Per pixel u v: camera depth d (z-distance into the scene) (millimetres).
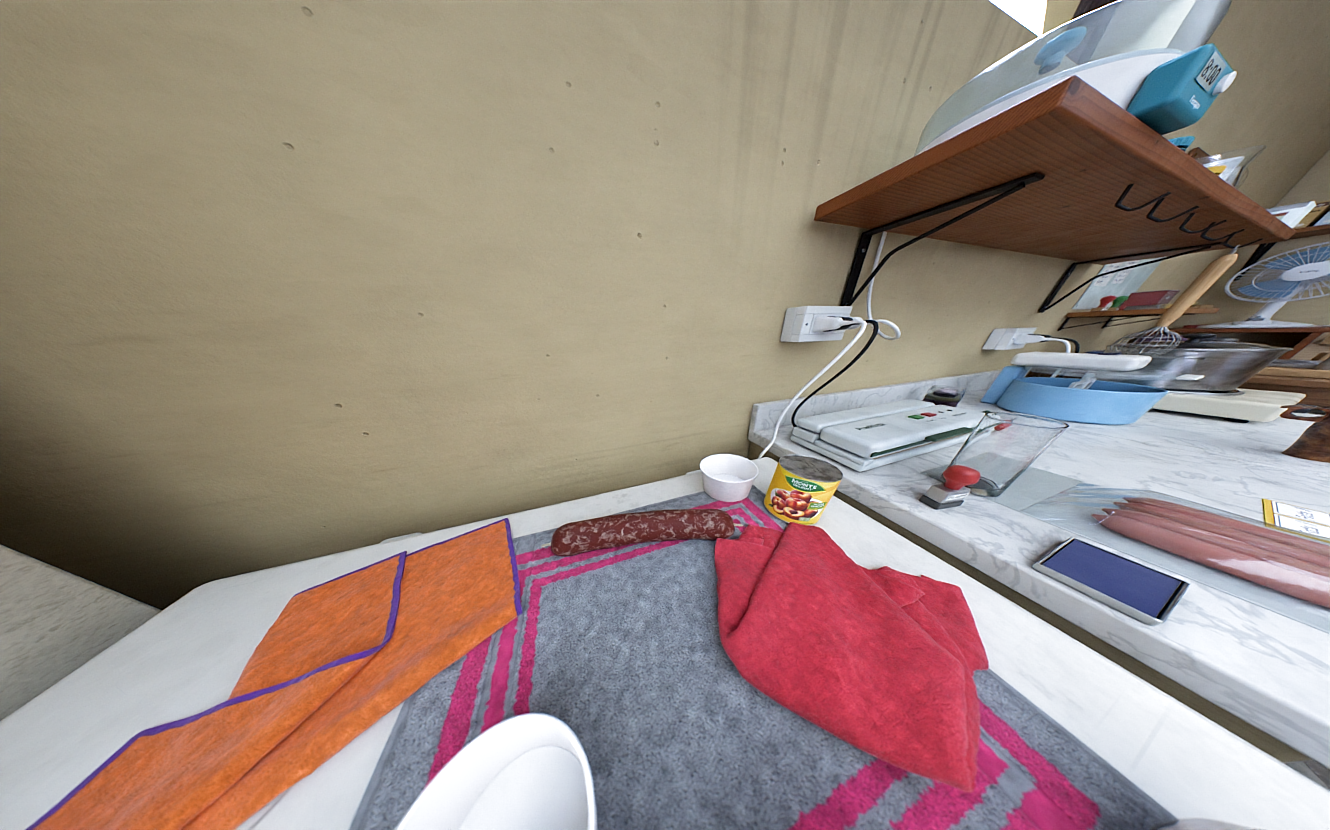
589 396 436
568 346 386
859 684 168
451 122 249
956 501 326
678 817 135
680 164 326
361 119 231
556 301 352
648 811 137
